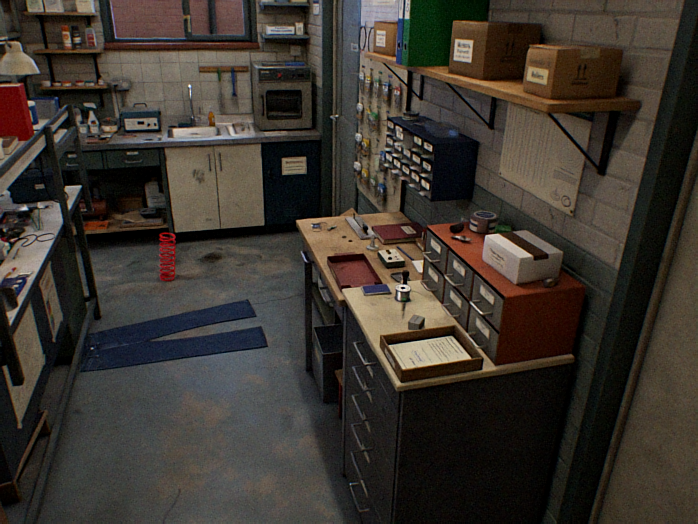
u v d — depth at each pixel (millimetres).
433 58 1909
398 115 2738
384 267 2222
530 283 1514
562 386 1619
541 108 1258
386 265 2202
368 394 1785
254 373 2995
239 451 2475
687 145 1249
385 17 2780
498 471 1698
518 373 1550
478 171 2077
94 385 2881
